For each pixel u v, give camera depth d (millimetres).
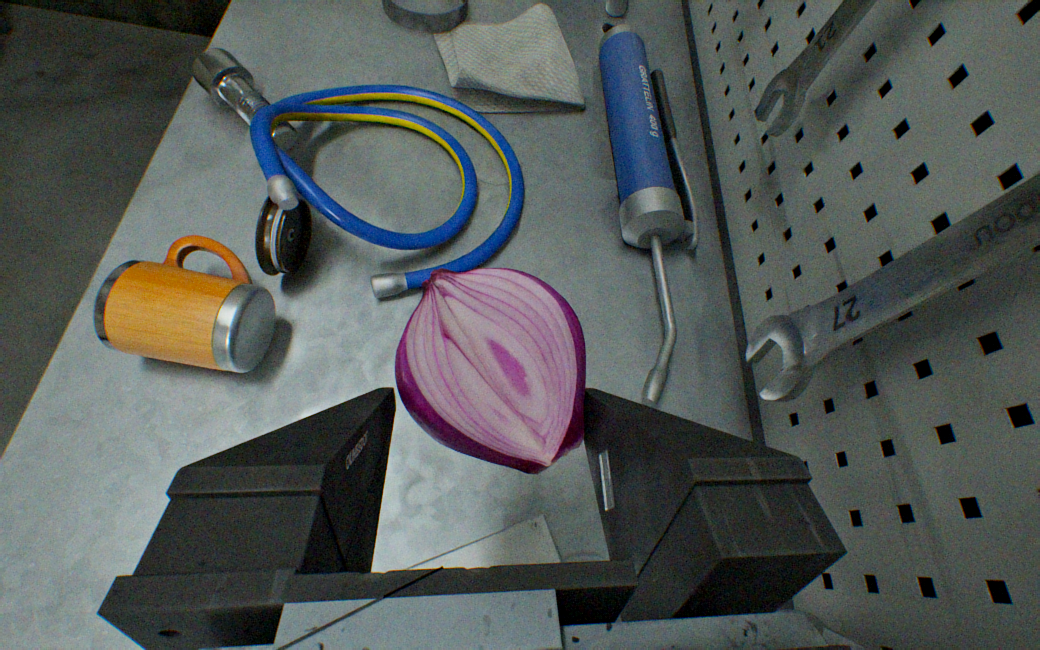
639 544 123
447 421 151
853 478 319
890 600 284
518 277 167
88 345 377
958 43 279
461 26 600
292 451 96
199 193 450
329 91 500
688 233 489
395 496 367
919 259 240
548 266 478
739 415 442
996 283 245
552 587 75
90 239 1302
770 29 471
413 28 582
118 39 1613
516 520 373
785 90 360
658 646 75
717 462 98
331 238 452
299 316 415
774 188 438
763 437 419
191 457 356
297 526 82
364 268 445
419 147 516
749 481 96
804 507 94
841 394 337
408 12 567
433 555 354
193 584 70
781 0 458
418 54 577
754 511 92
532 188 517
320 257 442
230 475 85
